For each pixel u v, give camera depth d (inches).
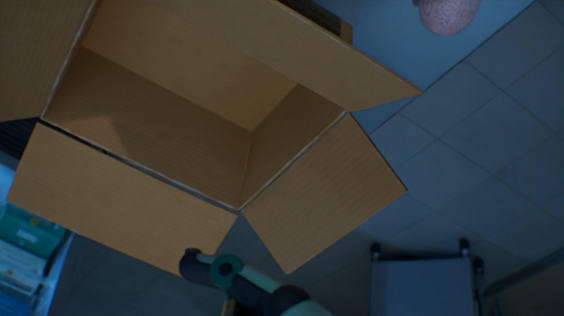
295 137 25.70
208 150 29.01
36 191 25.65
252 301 8.68
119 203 26.68
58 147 25.03
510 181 84.11
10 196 25.49
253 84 28.87
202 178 27.87
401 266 95.69
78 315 136.96
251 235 101.03
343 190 23.88
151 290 121.23
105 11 26.17
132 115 27.44
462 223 92.96
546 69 67.81
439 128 77.45
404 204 90.54
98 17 26.46
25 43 19.63
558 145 77.39
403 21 25.45
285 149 26.11
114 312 132.47
